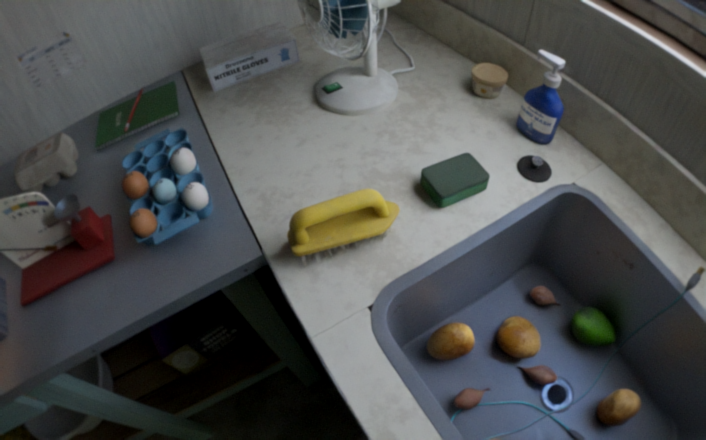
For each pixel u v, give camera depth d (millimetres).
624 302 603
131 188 563
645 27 481
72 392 572
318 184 620
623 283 591
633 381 617
